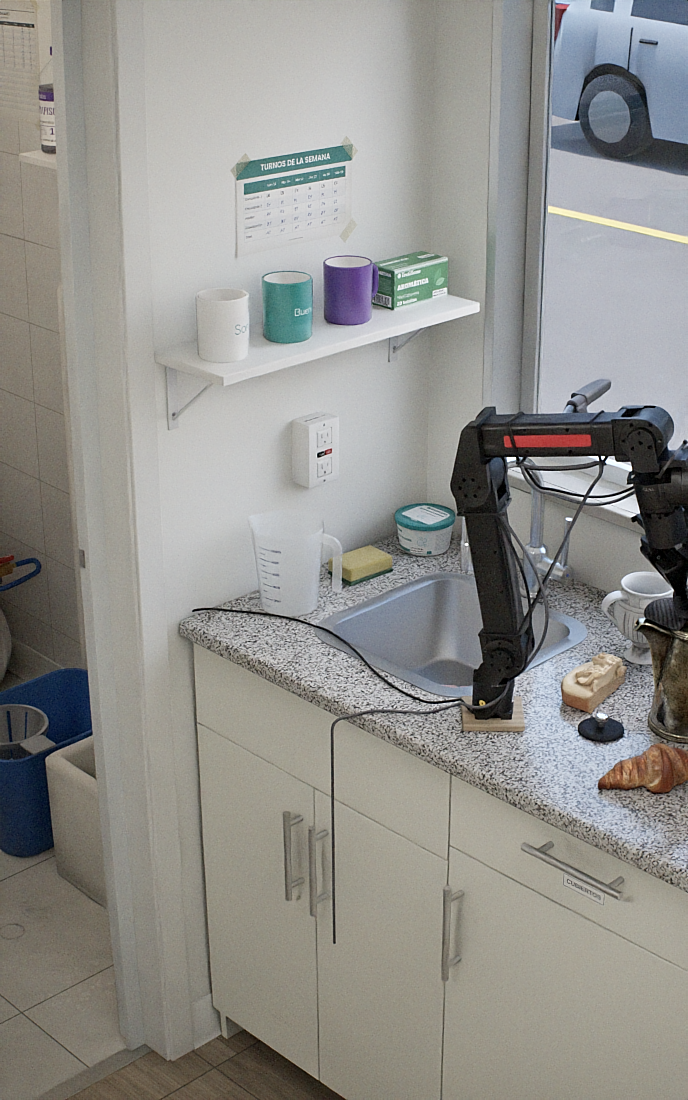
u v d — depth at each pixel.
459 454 2.331
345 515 3.033
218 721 2.836
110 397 2.611
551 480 2.964
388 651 2.889
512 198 2.885
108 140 2.439
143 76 2.428
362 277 2.712
